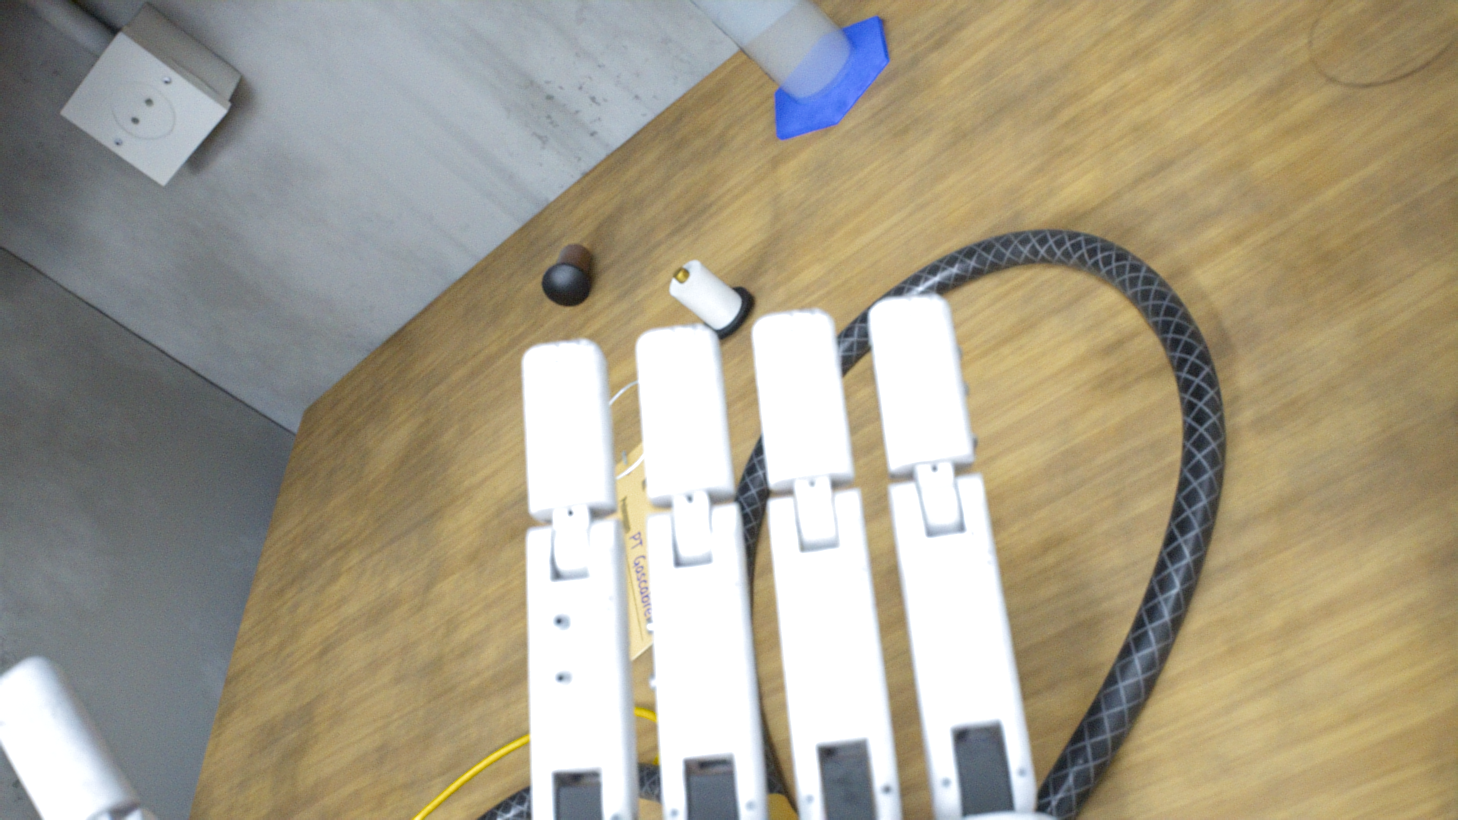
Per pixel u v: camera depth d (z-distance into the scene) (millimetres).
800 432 203
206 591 896
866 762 181
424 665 637
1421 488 310
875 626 190
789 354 207
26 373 856
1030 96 528
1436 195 352
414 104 809
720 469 203
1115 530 378
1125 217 447
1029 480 414
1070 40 529
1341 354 350
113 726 785
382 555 745
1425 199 354
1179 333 383
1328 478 333
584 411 207
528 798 490
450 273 915
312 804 645
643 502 571
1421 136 367
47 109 801
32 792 179
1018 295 467
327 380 995
